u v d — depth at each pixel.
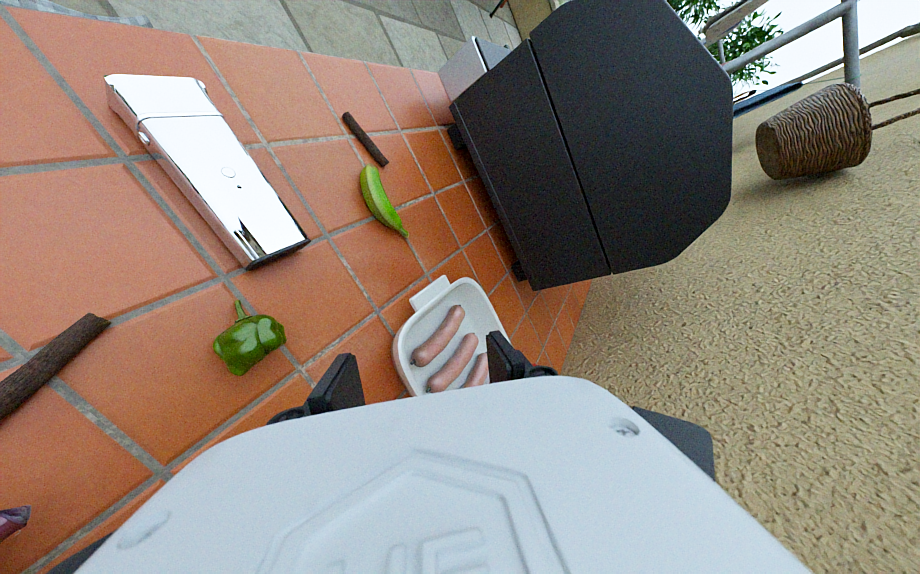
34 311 0.159
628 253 0.438
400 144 0.408
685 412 0.457
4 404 0.142
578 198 0.434
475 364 0.420
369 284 0.326
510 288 0.569
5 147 0.162
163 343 0.195
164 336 0.195
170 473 0.186
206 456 0.056
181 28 0.883
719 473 0.367
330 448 0.054
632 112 0.350
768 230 0.796
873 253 0.560
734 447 0.385
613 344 0.679
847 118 0.770
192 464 0.055
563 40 0.347
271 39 1.095
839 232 0.657
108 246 0.184
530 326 0.603
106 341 0.176
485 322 0.442
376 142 0.374
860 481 0.305
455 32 2.235
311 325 0.269
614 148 0.378
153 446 0.183
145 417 0.182
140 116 0.185
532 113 0.405
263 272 0.248
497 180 0.482
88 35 0.195
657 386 0.523
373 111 0.380
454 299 0.422
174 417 0.192
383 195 0.335
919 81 1.267
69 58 0.187
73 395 0.164
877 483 0.298
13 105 0.167
